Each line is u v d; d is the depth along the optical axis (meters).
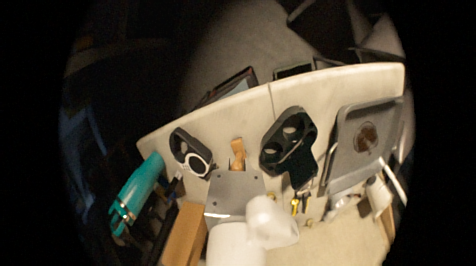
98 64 1.016
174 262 0.271
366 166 0.234
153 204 0.996
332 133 0.229
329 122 0.220
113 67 1.021
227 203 0.142
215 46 0.834
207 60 0.894
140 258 0.481
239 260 0.077
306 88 0.203
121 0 0.167
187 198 0.475
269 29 0.711
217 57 0.873
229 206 0.139
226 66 0.895
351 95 0.177
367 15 0.312
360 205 0.337
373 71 0.128
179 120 0.303
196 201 0.467
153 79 1.038
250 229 0.080
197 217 0.422
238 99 0.244
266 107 0.238
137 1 0.611
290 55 0.764
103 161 0.821
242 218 0.122
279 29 0.695
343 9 0.434
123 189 0.215
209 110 0.267
